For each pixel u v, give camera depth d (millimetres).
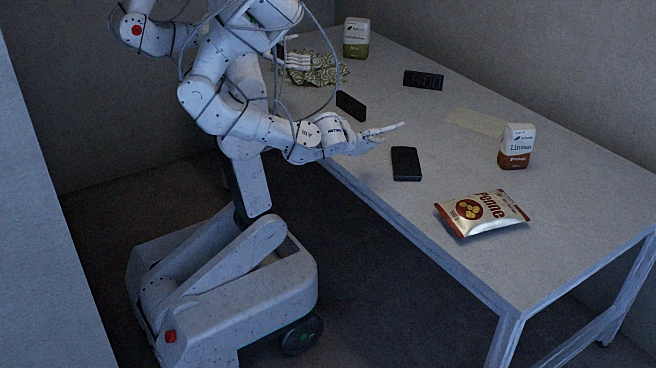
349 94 2126
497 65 2247
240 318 1697
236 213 1863
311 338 2017
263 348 2045
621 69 1793
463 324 2155
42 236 1262
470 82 2239
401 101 2086
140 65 2670
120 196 2786
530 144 1665
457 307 2227
